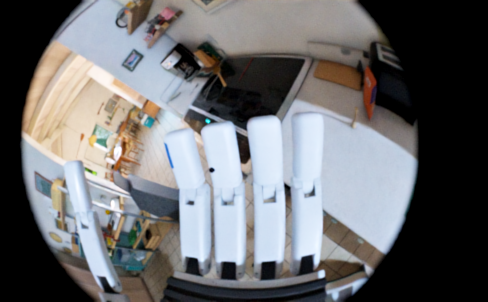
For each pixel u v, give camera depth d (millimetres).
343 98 401
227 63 1044
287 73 621
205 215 71
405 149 160
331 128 411
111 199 1477
